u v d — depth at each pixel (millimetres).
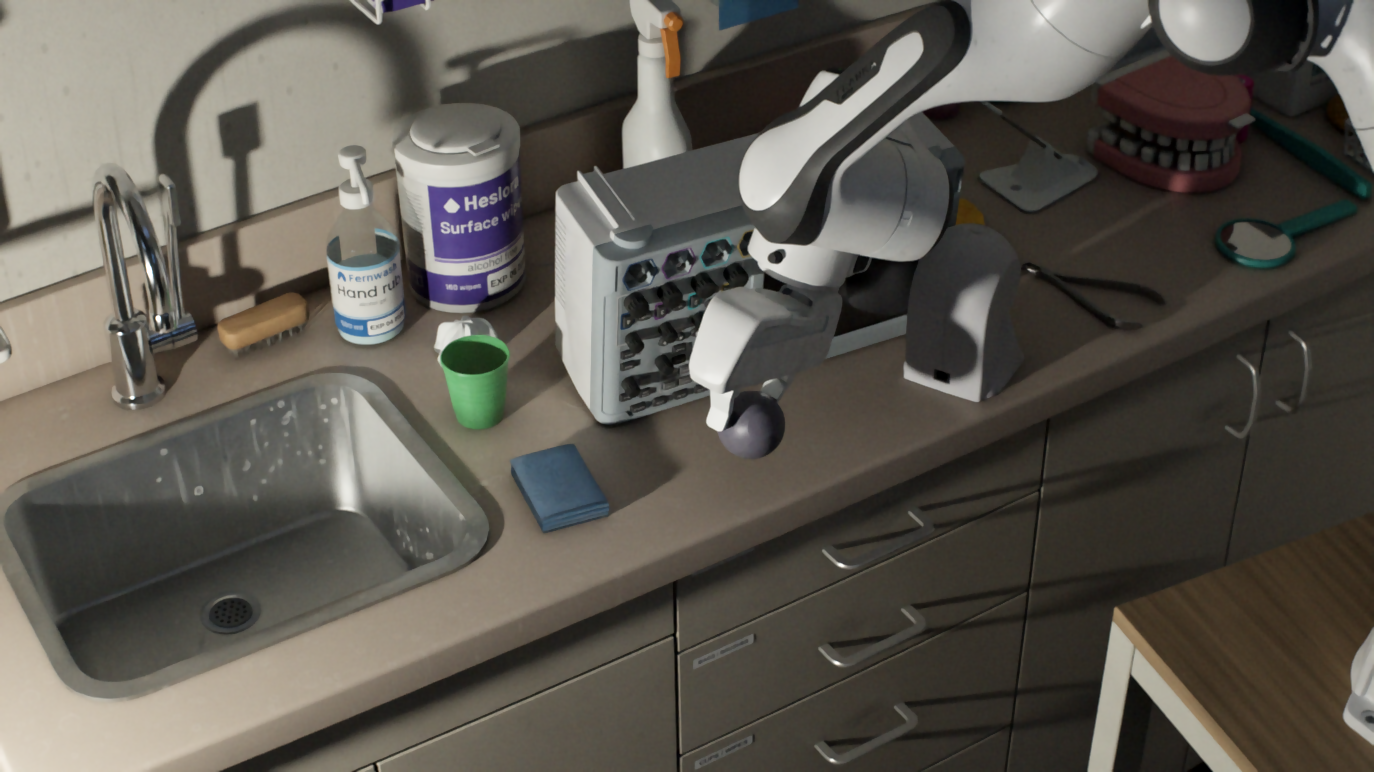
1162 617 1694
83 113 1942
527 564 1824
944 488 2049
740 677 2024
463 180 2039
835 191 1625
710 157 1959
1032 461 2107
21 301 1989
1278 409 2321
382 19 2075
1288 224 2232
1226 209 2278
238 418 2000
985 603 2187
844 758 2131
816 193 1617
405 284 2180
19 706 1682
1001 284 1952
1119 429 2164
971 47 1522
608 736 1962
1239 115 2262
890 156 1666
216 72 2001
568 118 2250
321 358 2076
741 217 1896
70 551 1959
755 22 2340
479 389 1943
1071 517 2195
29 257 1986
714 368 1753
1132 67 2346
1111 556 2276
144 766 1630
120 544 1988
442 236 2077
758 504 1884
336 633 1755
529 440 1964
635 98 2283
